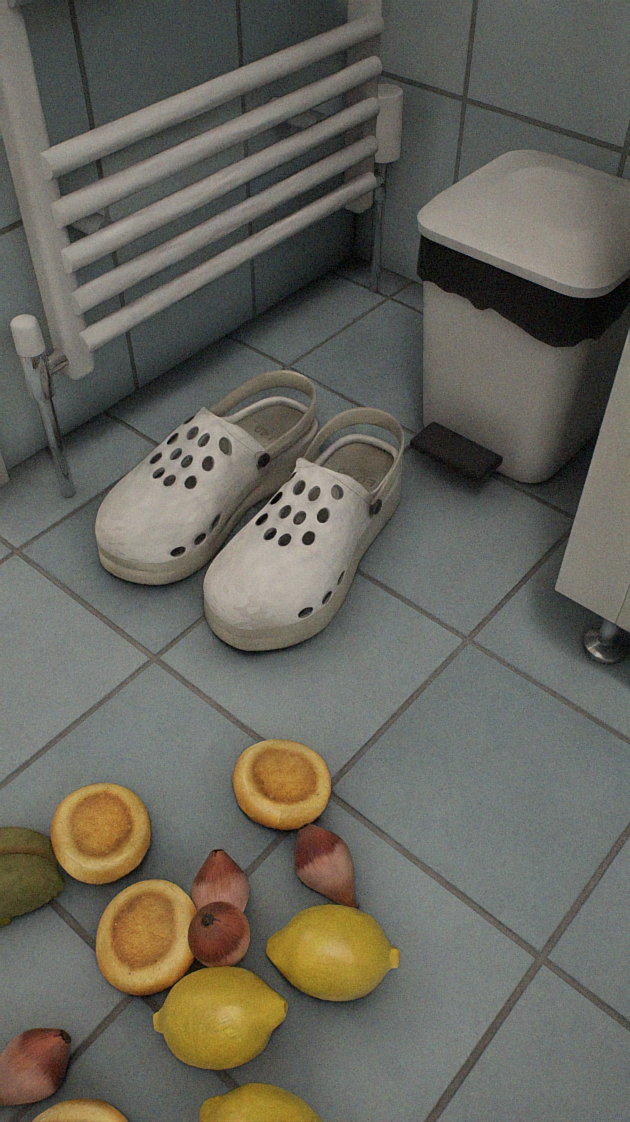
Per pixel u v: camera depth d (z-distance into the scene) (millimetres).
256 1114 547
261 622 805
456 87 1058
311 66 1063
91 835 689
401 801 747
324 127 982
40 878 670
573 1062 620
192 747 780
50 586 899
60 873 693
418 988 651
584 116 979
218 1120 553
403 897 694
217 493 895
